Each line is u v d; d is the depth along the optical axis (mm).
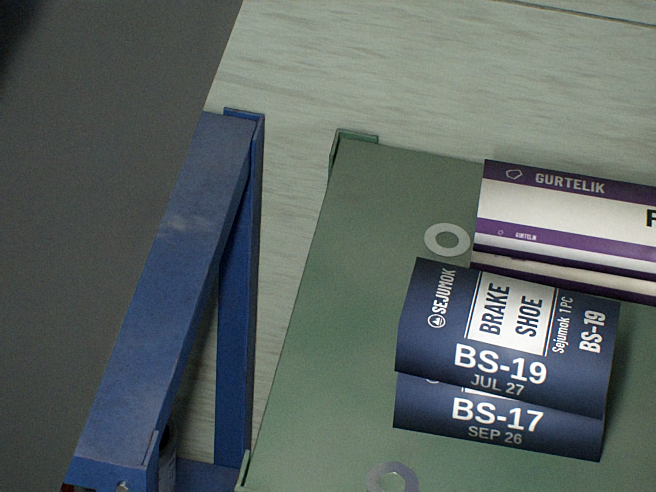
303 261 1884
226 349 1942
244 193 1833
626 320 1614
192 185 1708
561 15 1683
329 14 1729
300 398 1522
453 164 1754
